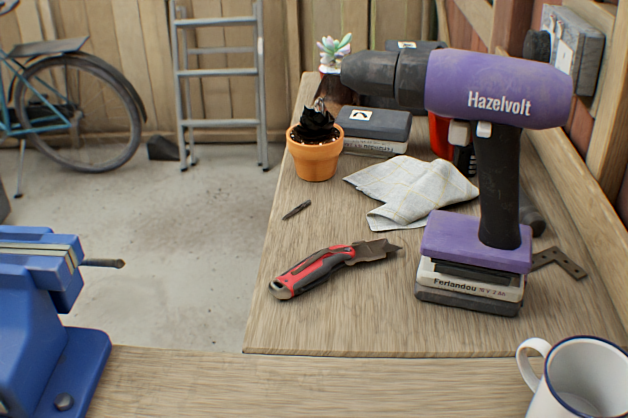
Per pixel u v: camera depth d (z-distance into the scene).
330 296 0.590
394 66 0.460
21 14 2.424
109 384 0.493
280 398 0.482
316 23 2.413
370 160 0.826
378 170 0.795
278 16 2.404
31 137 2.449
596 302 0.562
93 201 2.392
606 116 0.609
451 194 0.701
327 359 0.519
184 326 1.761
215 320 1.783
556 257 0.622
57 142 2.817
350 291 0.596
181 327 1.757
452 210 0.715
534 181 0.770
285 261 0.640
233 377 0.503
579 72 0.625
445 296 0.560
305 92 1.049
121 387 0.491
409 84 0.453
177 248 2.099
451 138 0.490
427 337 0.537
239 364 0.516
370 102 0.942
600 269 0.594
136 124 2.366
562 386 0.459
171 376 0.503
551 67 0.425
